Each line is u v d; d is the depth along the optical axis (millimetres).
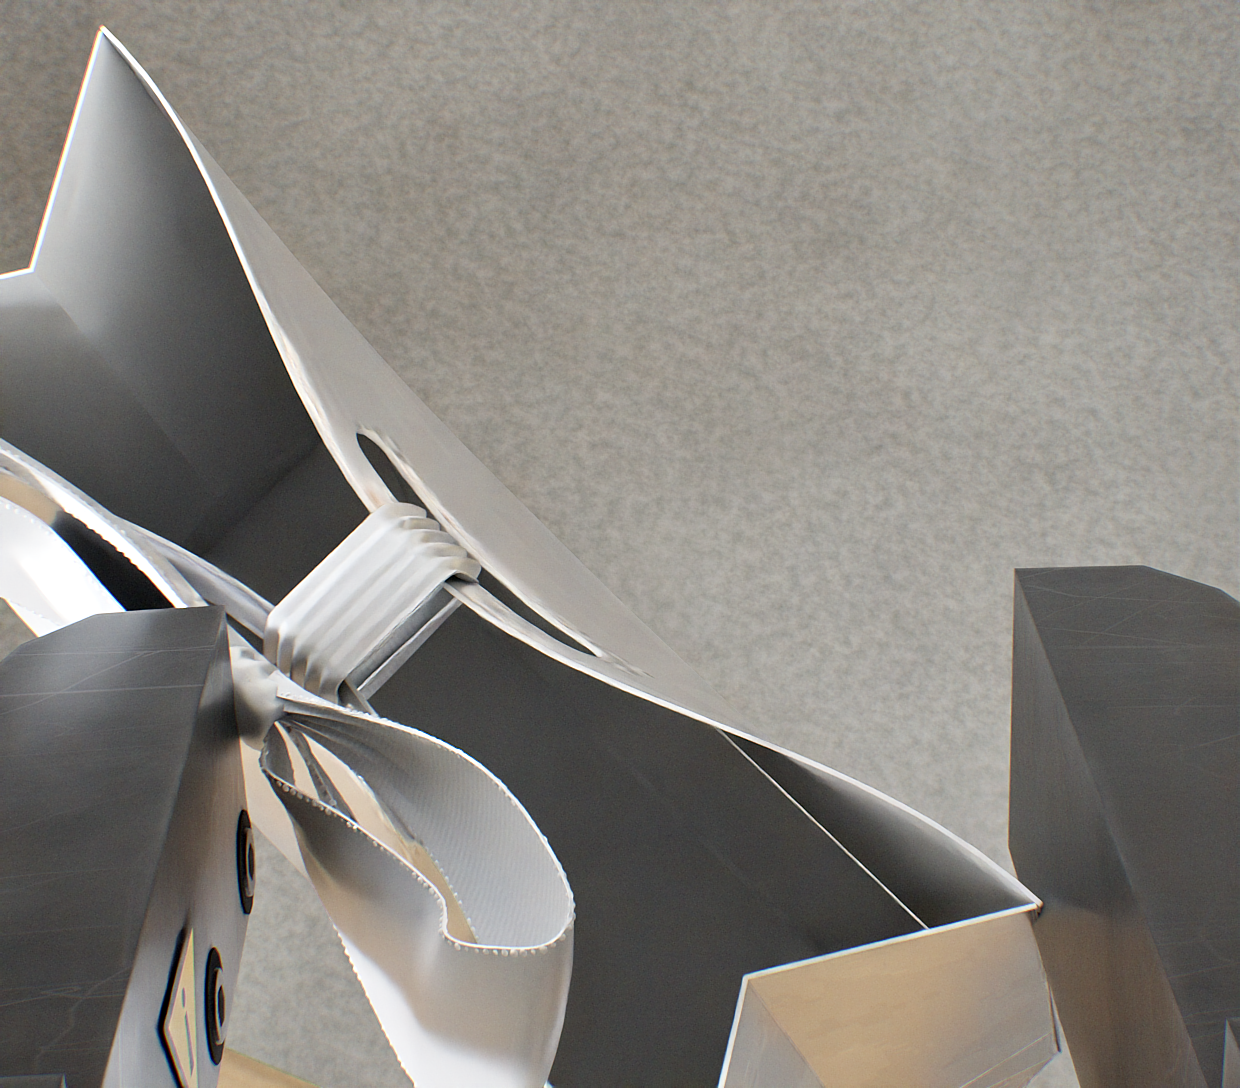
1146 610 202
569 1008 303
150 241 258
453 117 1488
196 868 189
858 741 1351
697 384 1429
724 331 1443
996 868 203
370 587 217
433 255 1450
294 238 1449
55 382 256
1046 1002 252
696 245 1464
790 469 1412
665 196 1476
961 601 1387
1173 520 1415
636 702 313
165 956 175
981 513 1409
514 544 242
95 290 247
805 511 1402
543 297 1444
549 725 313
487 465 1401
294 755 235
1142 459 1429
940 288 1464
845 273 1463
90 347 250
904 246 1473
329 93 1489
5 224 1440
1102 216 1490
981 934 207
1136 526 1412
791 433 1421
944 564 1395
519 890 195
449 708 315
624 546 1387
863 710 1358
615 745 312
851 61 1521
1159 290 1473
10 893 171
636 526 1392
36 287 234
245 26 1503
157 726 191
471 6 1519
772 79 1513
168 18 1502
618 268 1455
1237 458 1433
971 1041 251
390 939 202
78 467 278
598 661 219
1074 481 1420
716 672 1361
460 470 249
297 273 245
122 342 258
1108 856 175
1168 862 169
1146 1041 164
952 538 1402
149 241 258
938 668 1371
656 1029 301
